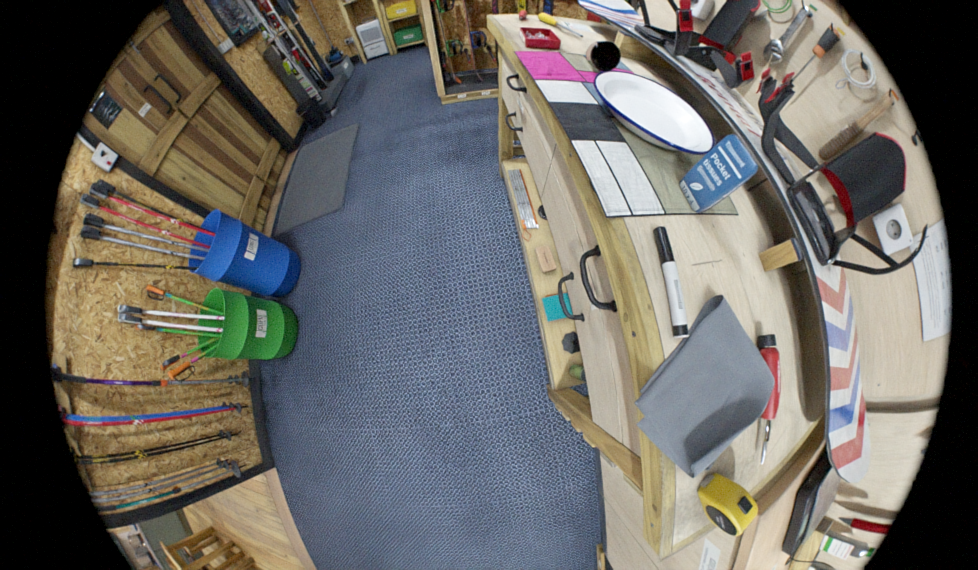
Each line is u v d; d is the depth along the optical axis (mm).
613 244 235
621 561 518
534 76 295
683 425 170
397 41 1698
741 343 166
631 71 323
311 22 1004
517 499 883
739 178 147
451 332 1075
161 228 376
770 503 119
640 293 207
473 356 1047
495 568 769
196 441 412
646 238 221
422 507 870
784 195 160
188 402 463
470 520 856
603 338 377
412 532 826
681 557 244
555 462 932
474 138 1364
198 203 635
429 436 959
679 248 219
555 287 955
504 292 1119
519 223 1035
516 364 1043
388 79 1663
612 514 652
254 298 816
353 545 773
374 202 1248
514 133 1005
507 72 561
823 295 127
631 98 278
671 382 182
